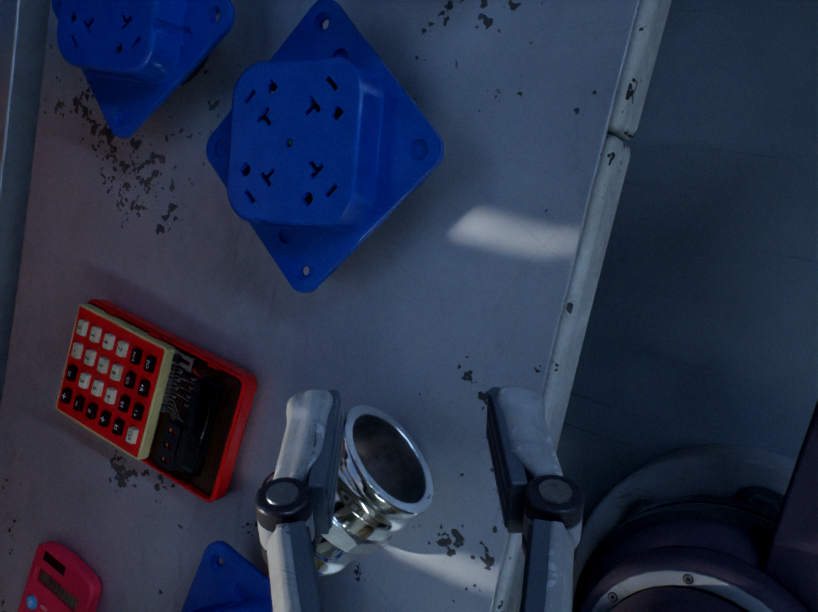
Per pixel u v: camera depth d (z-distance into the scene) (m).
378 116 0.379
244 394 0.451
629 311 0.517
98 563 0.538
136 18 0.436
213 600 0.446
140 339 0.481
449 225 0.396
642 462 0.516
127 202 0.514
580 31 0.360
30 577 0.559
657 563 0.369
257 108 0.396
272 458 0.459
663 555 0.371
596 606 0.383
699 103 0.493
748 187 0.481
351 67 0.367
